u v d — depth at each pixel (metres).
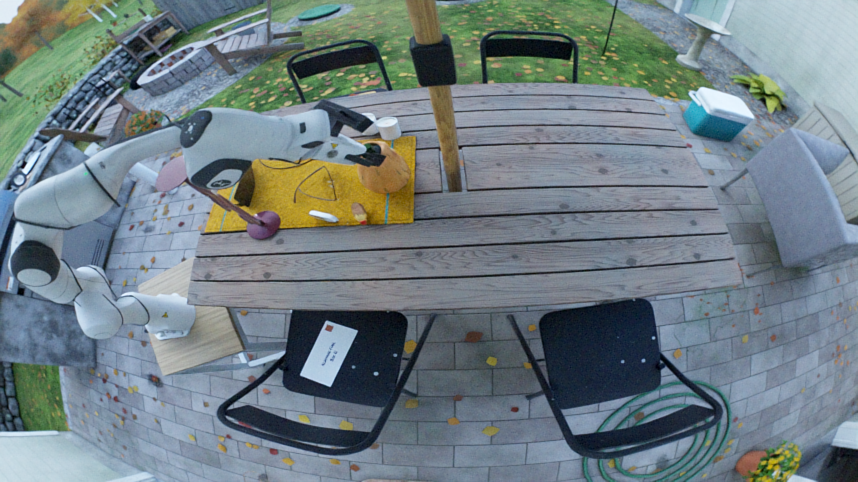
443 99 0.515
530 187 0.745
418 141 0.848
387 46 2.281
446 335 1.332
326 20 2.816
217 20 4.019
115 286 1.754
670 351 1.113
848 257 0.605
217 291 0.768
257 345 0.899
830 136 0.880
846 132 0.726
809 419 0.611
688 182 0.676
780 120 1.426
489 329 1.312
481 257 0.696
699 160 1.437
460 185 0.878
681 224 0.640
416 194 0.794
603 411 1.071
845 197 0.900
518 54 1.108
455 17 2.411
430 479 1.059
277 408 1.296
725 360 1.017
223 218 0.852
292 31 2.590
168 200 1.949
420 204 0.769
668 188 0.680
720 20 1.707
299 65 1.179
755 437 0.743
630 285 0.614
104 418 1.361
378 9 2.756
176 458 1.208
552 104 0.839
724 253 0.589
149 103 2.774
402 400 1.243
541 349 1.240
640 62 1.839
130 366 1.495
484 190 0.768
